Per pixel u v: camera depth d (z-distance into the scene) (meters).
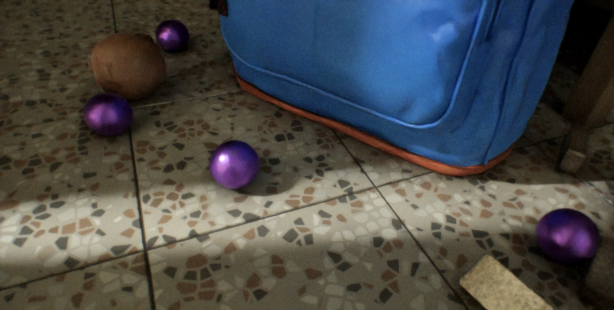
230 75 0.519
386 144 0.411
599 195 0.392
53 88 0.467
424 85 0.305
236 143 0.347
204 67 0.530
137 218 0.330
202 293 0.283
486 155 0.376
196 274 0.294
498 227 0.350
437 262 0.317
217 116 0.448
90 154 0.385
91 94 0.463
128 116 0.397
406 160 0.409
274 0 0.335
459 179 0.395
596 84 0.453
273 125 0.442
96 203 0.339
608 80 0.440
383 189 0.377
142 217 0.332
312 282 0.296
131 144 0.402
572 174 0.416
